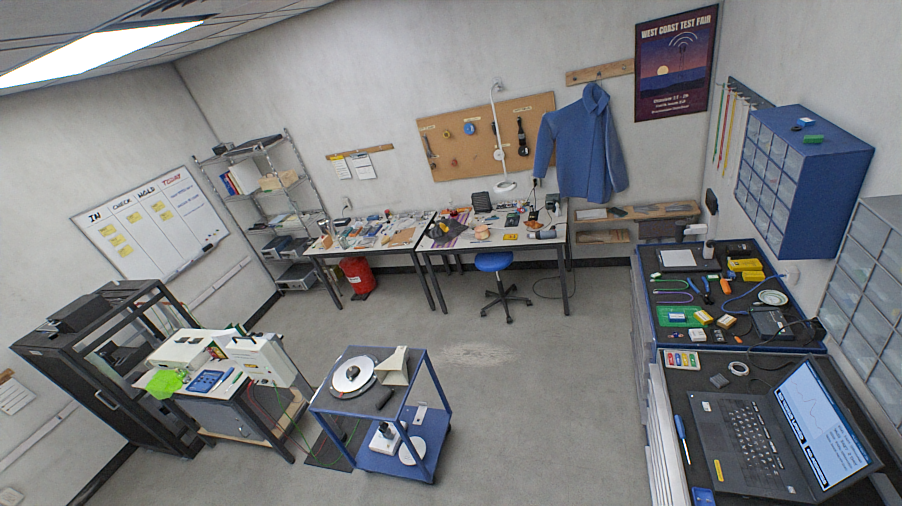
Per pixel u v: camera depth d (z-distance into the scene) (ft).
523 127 9.608
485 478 7.111
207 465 8.985
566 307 9.882
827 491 3.202
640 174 9.487
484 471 7.224
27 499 8.093
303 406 8.881
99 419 9.310
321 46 9.826
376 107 10.397
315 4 8.745
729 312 5.230
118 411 8.376
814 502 3.292
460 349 10.020
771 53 5.426
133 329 10.081
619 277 10.781
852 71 3.786
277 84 10.825
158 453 9.688
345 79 10.172
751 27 6.035
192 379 7.665
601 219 9.832
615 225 10.485
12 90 7.802
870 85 3.554
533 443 7.432
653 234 9.780
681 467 3.813
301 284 13.663
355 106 10.554
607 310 9.849
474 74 9.187
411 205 12.024
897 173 3.293
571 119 8.898
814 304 4.673
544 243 8.792
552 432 7.519
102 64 7.983
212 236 12.246
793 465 3.551
